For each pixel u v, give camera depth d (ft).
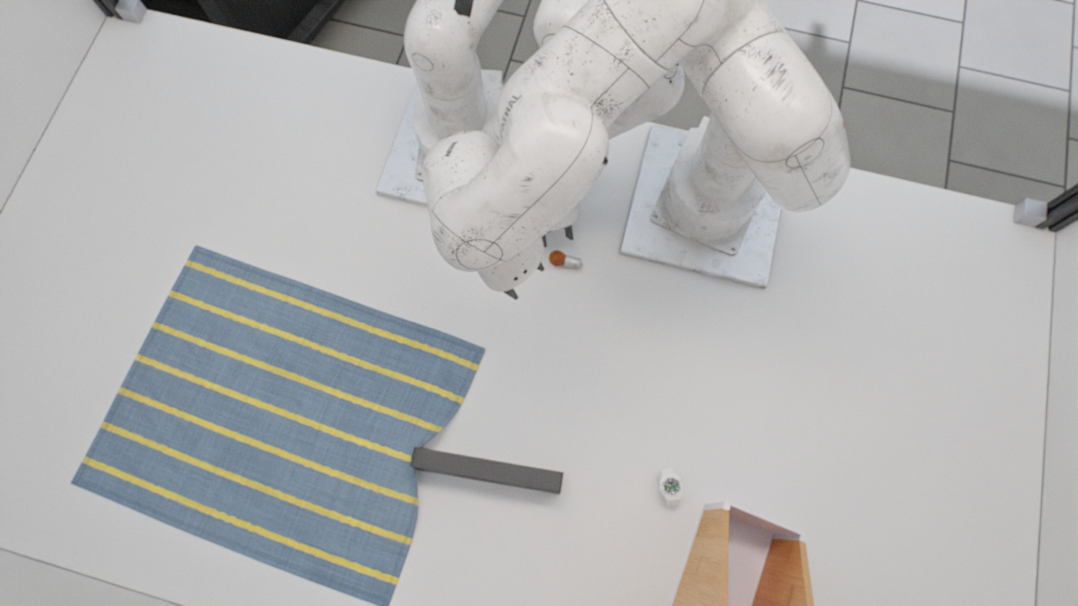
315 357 3.087
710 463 2.935
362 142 3.412
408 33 2.506
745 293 3.158
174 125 3.454
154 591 2.808
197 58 3.570
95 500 2.917
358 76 3.526
